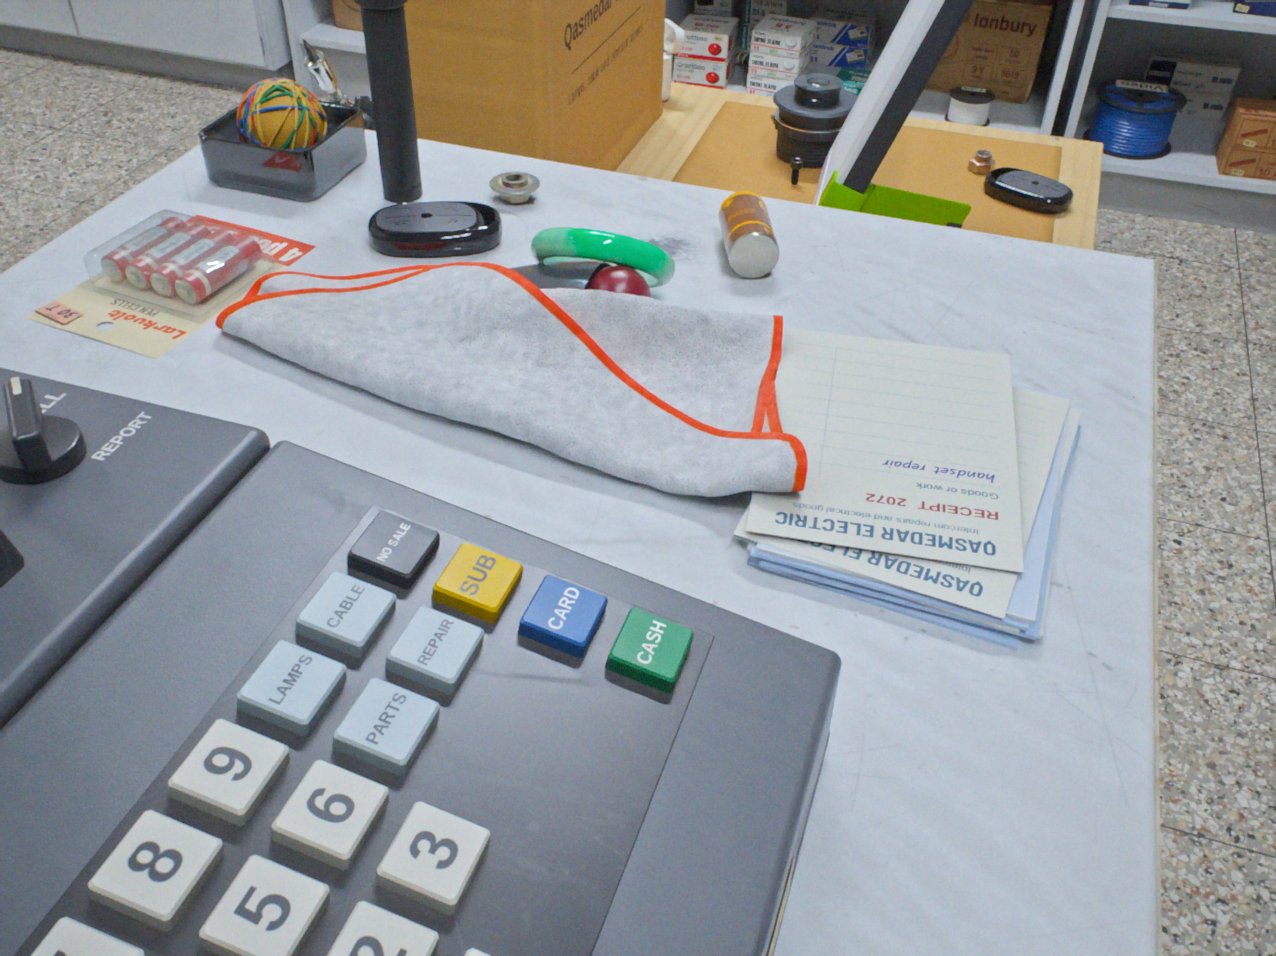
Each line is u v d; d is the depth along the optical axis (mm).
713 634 350
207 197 673
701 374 533
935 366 531
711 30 2762
